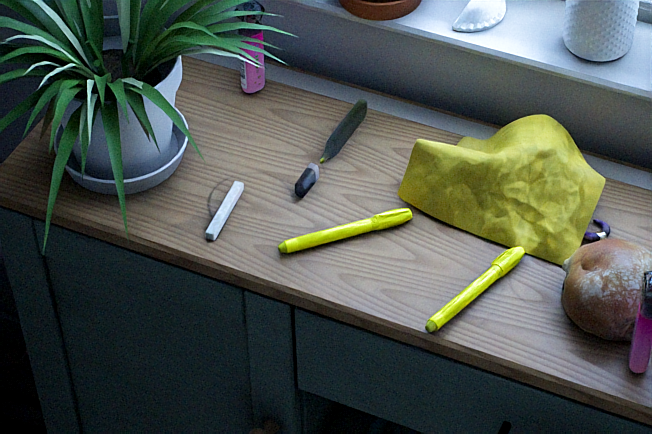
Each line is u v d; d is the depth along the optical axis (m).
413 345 1.357
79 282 1.530
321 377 1.443
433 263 1.396
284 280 1.383
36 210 1.464
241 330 1.463
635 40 1.484
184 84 1.586
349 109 1.554
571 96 1.498
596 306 1.300
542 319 1.345
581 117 1.510
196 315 1.479
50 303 1.569
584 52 1.453
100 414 1.692
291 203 1.455
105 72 1.414
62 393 1.681
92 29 1.441
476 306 1.357
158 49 1.388
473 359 1.325
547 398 1.317
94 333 1.583
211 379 1.544
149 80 1.437
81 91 1.402
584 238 1.416
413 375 1.378
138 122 1.408
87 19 1.436
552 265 1.392
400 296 1.367
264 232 1.427
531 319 1.345
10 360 2.277
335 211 1.447
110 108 1.361
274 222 1.437
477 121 1.538
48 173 1.490
